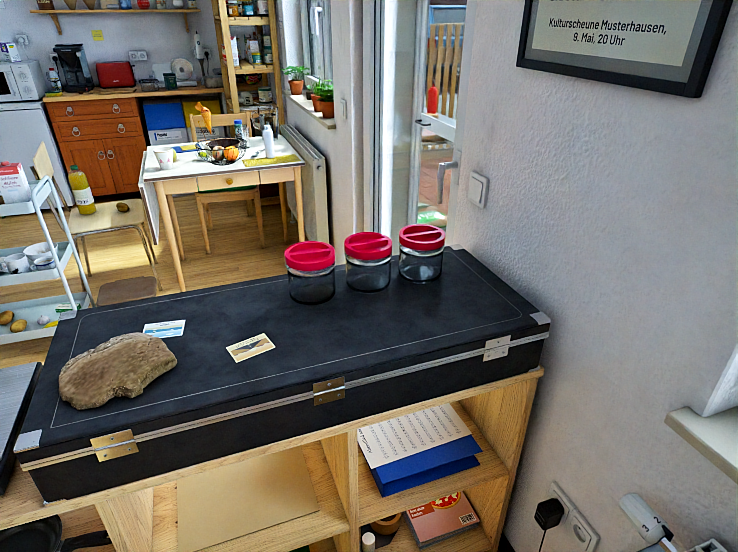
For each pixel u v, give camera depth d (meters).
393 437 1.270
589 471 1.035
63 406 0.783
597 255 0.905
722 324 0.700
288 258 1.002
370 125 2.054
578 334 0.992
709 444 0.709
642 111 0.763
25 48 3.718
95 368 0.819
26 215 3.816
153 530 1.105
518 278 1.156
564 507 1.123
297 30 3.130
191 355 0.896
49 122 3.655
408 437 1.270
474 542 1.425
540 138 0.997
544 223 1.032
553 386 1.101
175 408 0.779
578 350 1.001
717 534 0.768
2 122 3.459
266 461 1.266
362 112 2.135
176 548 1.069
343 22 2.012
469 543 1.422
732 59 0.626
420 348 0.913
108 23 3.823
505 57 1.058
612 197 0.848
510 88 1.060
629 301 0.853
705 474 0.770
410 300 1.061
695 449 0.779
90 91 3.647
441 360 0.936
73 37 3.788
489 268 1.271
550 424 1.137
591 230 0.908
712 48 0.637
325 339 0.938
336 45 2.153
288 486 1.200
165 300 1.063
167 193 2.376
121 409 0.777
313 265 0.986
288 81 3.098
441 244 1.085
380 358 0.888
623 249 0.845
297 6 3.064
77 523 1.121
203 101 4.009
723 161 0.659
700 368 0.746
